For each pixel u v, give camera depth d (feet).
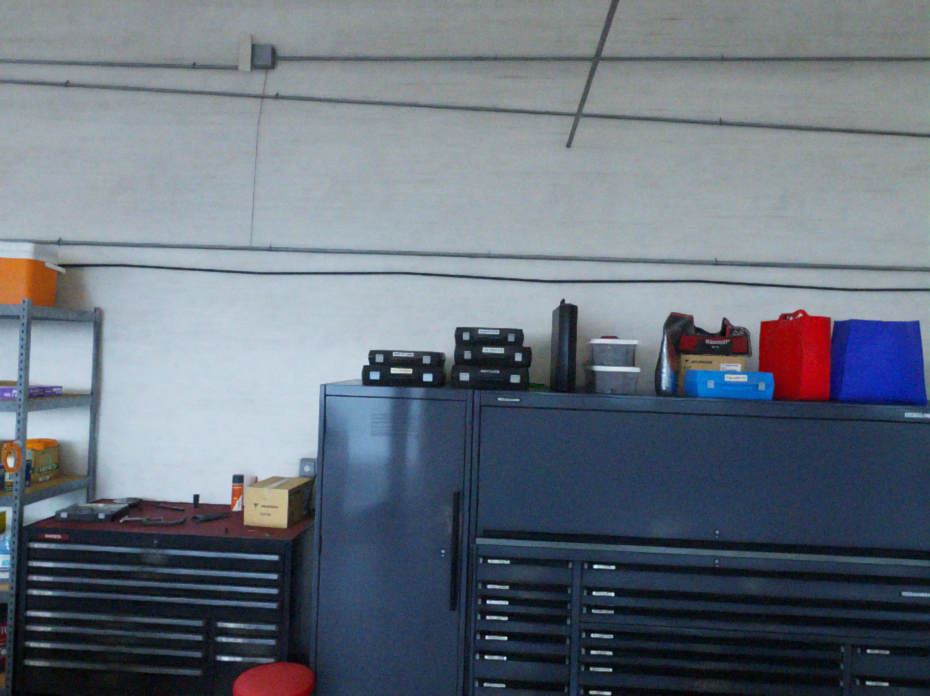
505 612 9.840
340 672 9.948
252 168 12.797
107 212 12.943
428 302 12.576
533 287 12.471
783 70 12.272
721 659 9.551
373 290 12.636
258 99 12.808
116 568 10.434
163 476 12.812
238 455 12.737
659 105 12.388
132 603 10.507
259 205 12.780
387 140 12.660
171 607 10.472
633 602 9.726
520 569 9.822
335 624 9.962
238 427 12.744
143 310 12.878
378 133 12.671
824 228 12.194
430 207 12.598
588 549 9.773
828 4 12.243
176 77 12.904
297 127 12.759
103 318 12.919
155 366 12.850
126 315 12.895
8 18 13.107
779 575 9.522
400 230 12.623
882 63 12.176
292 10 12.795
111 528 10.729
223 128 12.839
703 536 9.684
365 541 9.954
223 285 12.797
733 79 12.320
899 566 9.518
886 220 12.135
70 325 12.954
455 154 12.585
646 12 12.424
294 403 12.691
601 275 12.405
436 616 9.881
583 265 12.425
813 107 12.233
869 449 9.572
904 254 12.110
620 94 12.430
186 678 10.443
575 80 12.479
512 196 12.515
